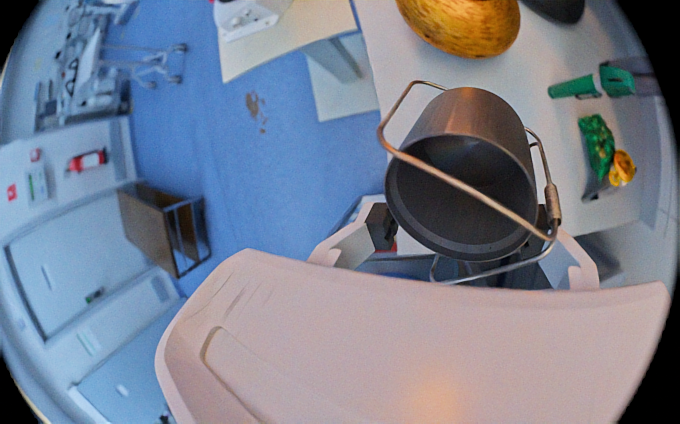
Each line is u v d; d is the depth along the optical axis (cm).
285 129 126.0
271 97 122.2
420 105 24.0
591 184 16.1
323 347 5.1
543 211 5.7
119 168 167.5
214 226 173.9
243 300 7.5
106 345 119.8
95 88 119.8
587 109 13.2
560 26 10.2
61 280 92.4
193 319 7.2
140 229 153.2
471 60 19.5
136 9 135.3
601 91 6.2
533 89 17.2
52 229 89.7
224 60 42.0
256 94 124.4
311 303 6.4
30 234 59.7
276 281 7.7
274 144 131.4
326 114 114.1
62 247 100.5
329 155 122.4
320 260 8.8
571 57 11.6
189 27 122.7
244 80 124.0
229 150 144.5
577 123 15.0
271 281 7.8
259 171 141.1
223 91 131.6
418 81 8.9
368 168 117.4
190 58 131.9
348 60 79.2
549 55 13.8
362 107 106.8
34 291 53.0
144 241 156.5
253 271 8.6
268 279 7.9
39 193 68.3
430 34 15.3
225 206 161.8
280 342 5.6
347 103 108.6
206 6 111.8
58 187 94.0
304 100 116.6
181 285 238.1
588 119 12.3
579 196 17.8
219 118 139.4
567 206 19.2
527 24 13.5
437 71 21.7
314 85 110.7
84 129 118.3
